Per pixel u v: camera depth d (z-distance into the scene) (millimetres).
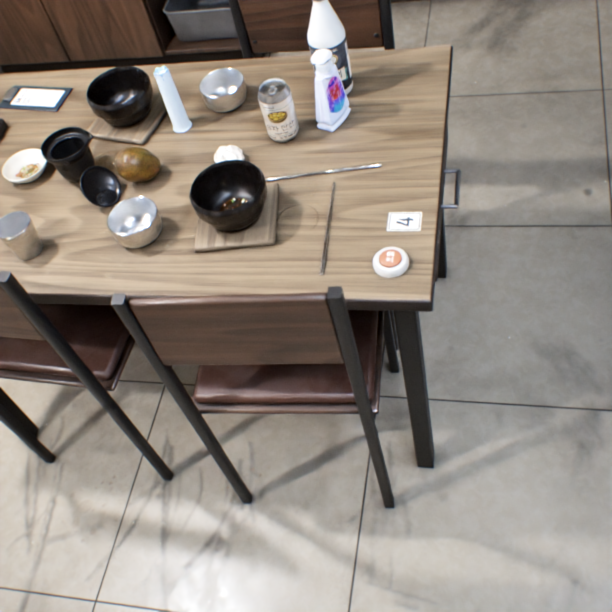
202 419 1585
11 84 1943
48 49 3108
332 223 1445
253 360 1338
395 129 1568
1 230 1521
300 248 1423
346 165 1532
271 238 1433
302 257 1408
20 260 1548
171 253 1479
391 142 1547
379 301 1320
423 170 1482
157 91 1806
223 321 1253
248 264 1424
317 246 1417
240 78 1711
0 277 1325
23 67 3299
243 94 1685
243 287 1392
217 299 1215
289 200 1504
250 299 1203
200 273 1433
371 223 1426
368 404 1433
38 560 1937
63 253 1537
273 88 1532
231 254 1447
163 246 1495
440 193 1444
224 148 1583
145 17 2902
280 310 1211
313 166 1549
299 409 1545
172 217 1539
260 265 1416
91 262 1506
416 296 1305
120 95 1767
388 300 1315
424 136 1539
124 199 1600
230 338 1290
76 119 1801
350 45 1841
